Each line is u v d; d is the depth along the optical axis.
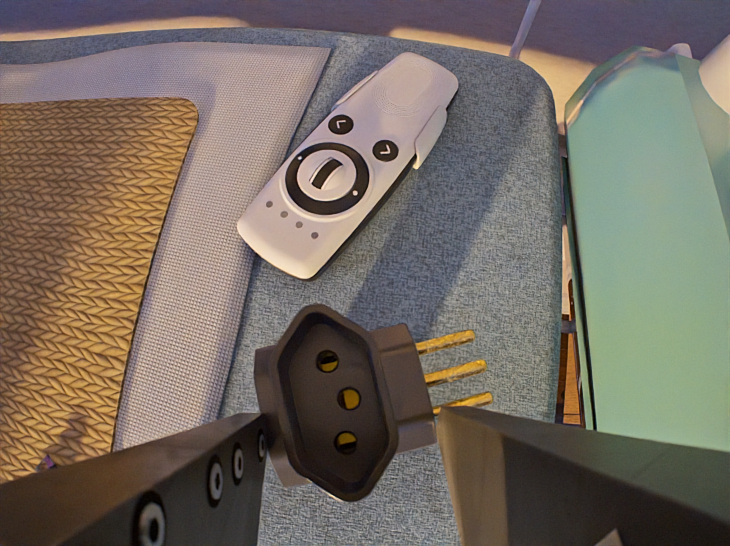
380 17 0.339
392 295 0.167
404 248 0.172
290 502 0.145
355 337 0.092
